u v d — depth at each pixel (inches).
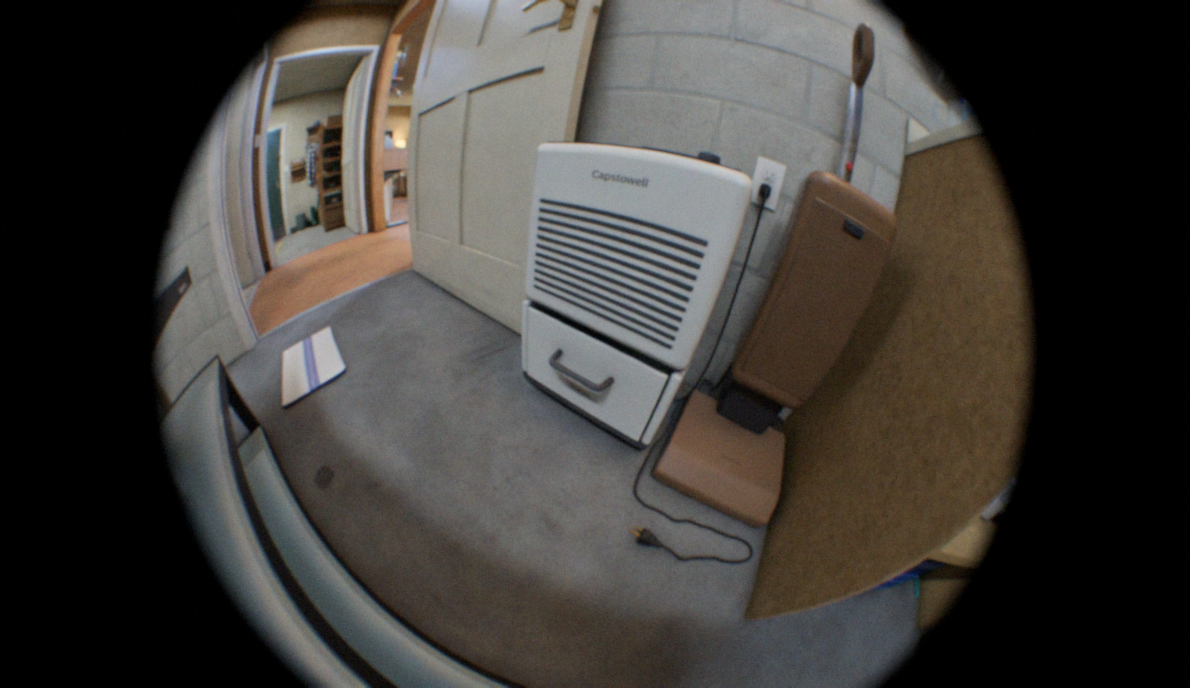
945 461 2.98
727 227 10.59
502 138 22.62
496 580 11.80
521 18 13.18
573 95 16.67
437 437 19.73
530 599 11.22
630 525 16.73
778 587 9.64
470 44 16.74
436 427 20.51
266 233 33.58
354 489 13.14
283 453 11.48
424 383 24.27
